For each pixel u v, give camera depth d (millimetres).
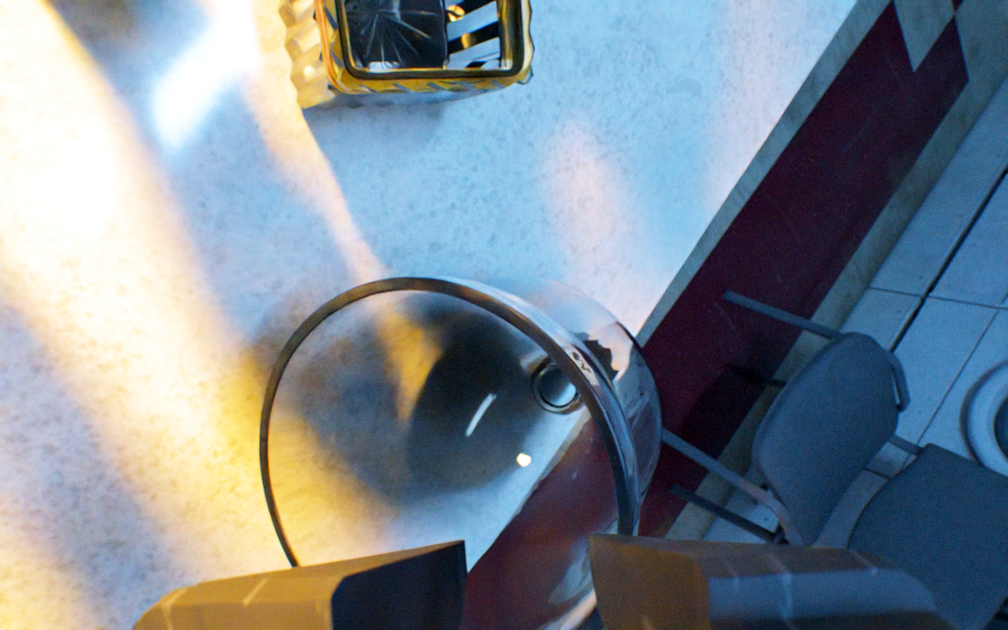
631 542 112
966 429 1717
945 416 1774
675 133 441
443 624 125
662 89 425
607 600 128
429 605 117
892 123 2051
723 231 1732
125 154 273
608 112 405
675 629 88
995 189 2167
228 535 340
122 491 306
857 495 1805
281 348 331
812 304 2060
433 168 351
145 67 269
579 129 397
